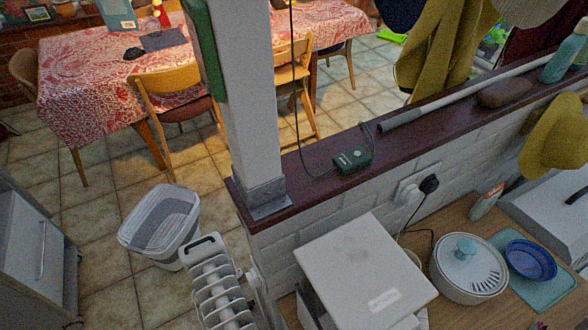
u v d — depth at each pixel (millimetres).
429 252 995
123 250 1821
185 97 1927
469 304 874
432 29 767
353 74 2731
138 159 2318
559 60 812
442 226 1057
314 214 693
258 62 401
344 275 571
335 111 2640
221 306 1022
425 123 760
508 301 890
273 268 770
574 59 876
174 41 1947
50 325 1424
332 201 695
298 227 696
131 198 2075
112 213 1998
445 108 798
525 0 473
